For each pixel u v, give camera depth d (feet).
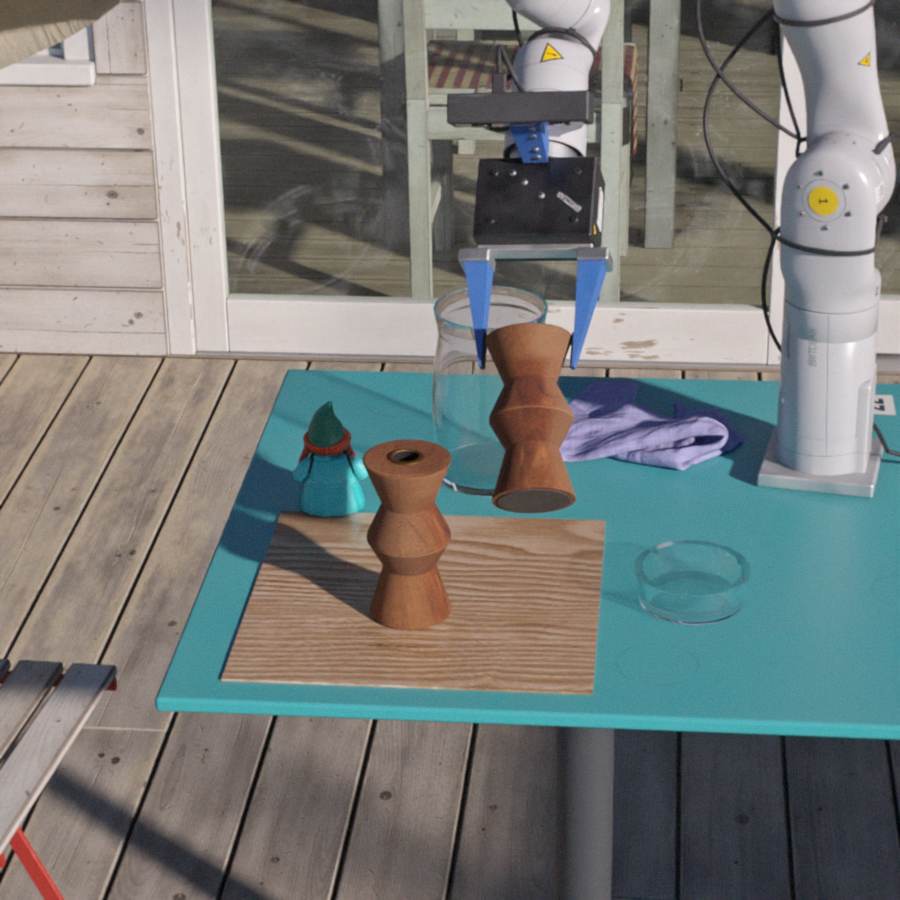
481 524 7.179
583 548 7.023
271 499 7.377
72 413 13.891
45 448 13.446
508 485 6.361
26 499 12.842
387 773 10.285
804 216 7.020
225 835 9.870
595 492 7.385
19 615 11.645
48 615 11.640
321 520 7.221
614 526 7.168
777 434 7.456
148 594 11.825
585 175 6.638
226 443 13.471
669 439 7.536
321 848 9.770
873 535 7.085
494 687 6.294
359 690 6.305
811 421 7.292
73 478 13.076
